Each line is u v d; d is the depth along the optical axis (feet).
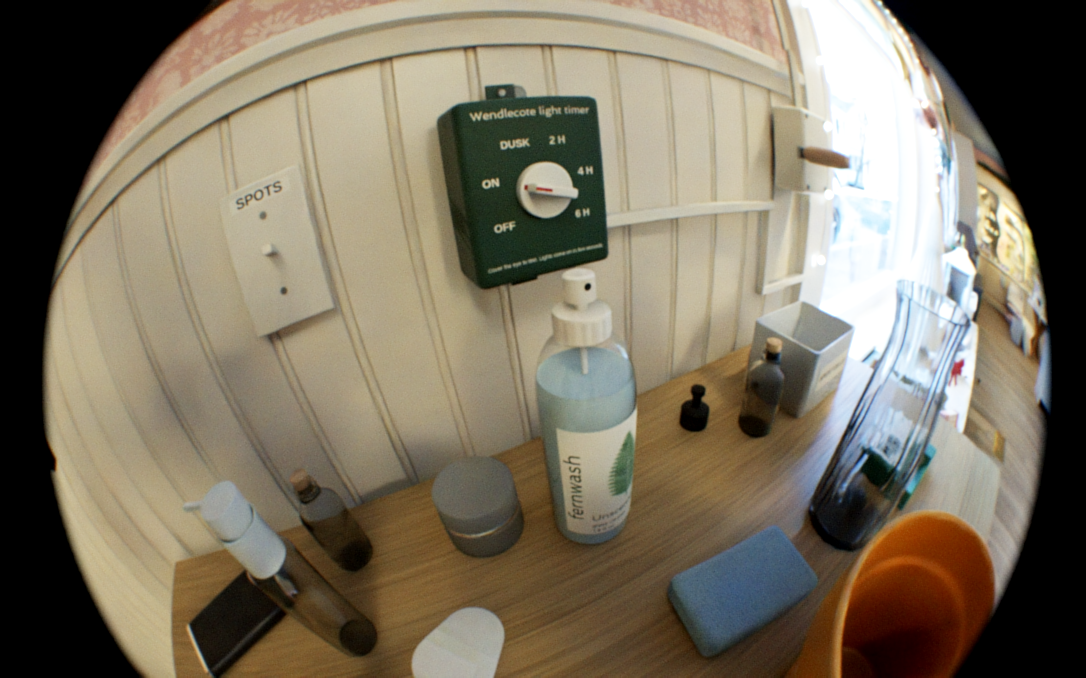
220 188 0.582
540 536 0.965
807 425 1.154
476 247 0.788
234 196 0.589
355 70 0.608
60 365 0.321
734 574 0.704
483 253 0.797
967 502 0.629
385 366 1.023
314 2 0.425
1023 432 2.661
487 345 1.143
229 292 0.714
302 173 0.684
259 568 0.455
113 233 0.399
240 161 0.580
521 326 1.165
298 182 0.662
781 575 0.668
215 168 0.547
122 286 0.491
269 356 0.843
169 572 0.854
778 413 1.232
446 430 1.215
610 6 0.701
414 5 0.530
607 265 1.198
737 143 1.183
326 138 0.670
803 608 0.646
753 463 1.066
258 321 0.757
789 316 1.358
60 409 0.340
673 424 1.267
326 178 0.721
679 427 1.251
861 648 0.457
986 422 3.651
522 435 1.370
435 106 0.750
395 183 0.810
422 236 0.907
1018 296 5.650
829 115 1.271
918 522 0.365
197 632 0.552
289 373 0.892
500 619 0.771
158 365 0.657
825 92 1.185
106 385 0.533
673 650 0.653
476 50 0.707
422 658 0.676
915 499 0.761
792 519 0.868
